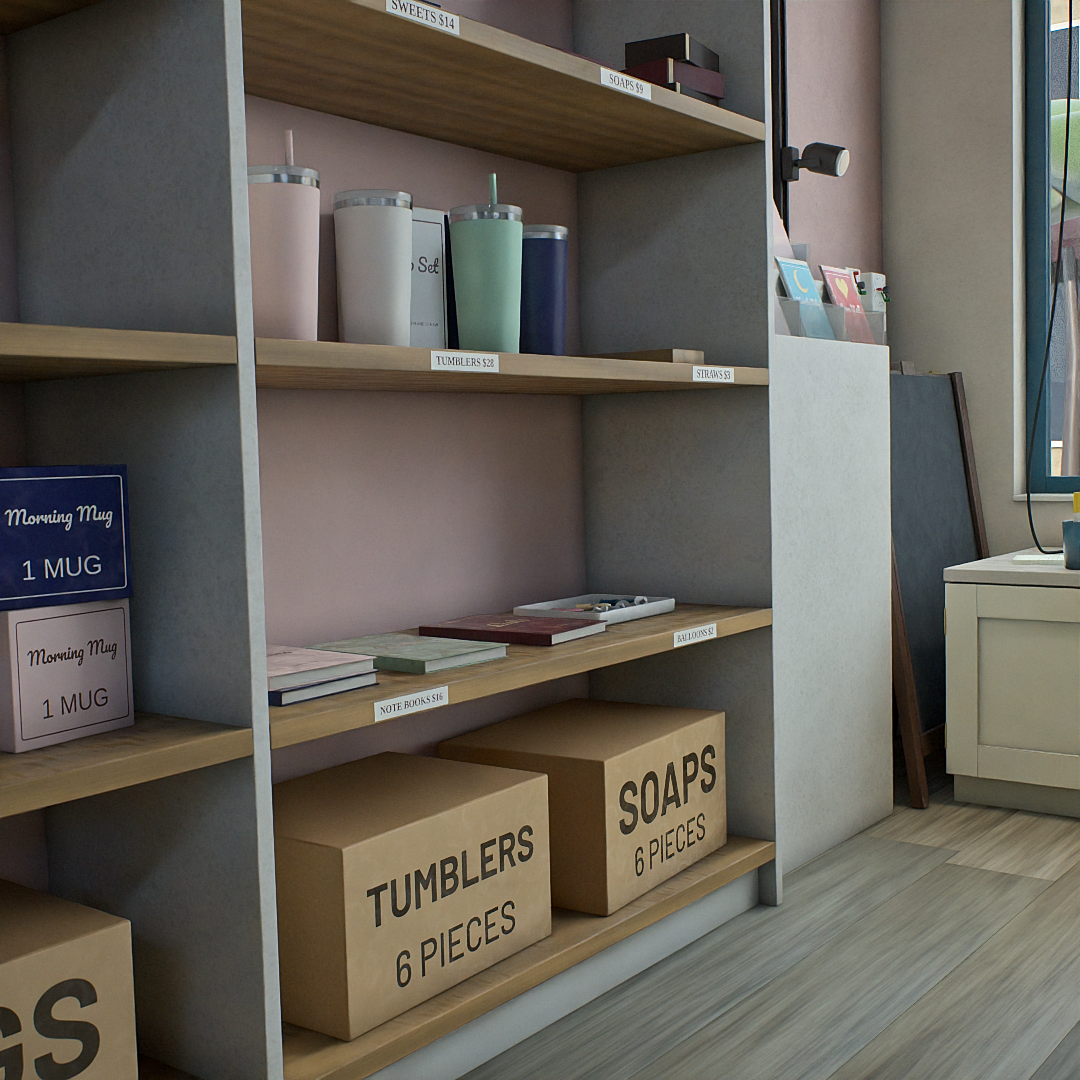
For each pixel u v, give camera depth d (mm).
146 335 1137
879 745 2482
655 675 2155
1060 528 2956
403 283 1510
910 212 3108
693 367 1829
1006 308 2993
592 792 1735
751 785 2064
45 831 1449
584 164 2107
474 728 2007
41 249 1382
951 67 3029
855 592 2387
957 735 2558
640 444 2142
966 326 3049
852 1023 1637
